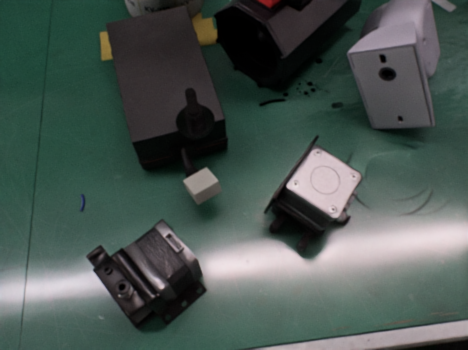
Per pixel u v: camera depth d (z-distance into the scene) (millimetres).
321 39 412
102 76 440
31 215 373
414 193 376
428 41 382
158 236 315
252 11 367
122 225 367
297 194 311
